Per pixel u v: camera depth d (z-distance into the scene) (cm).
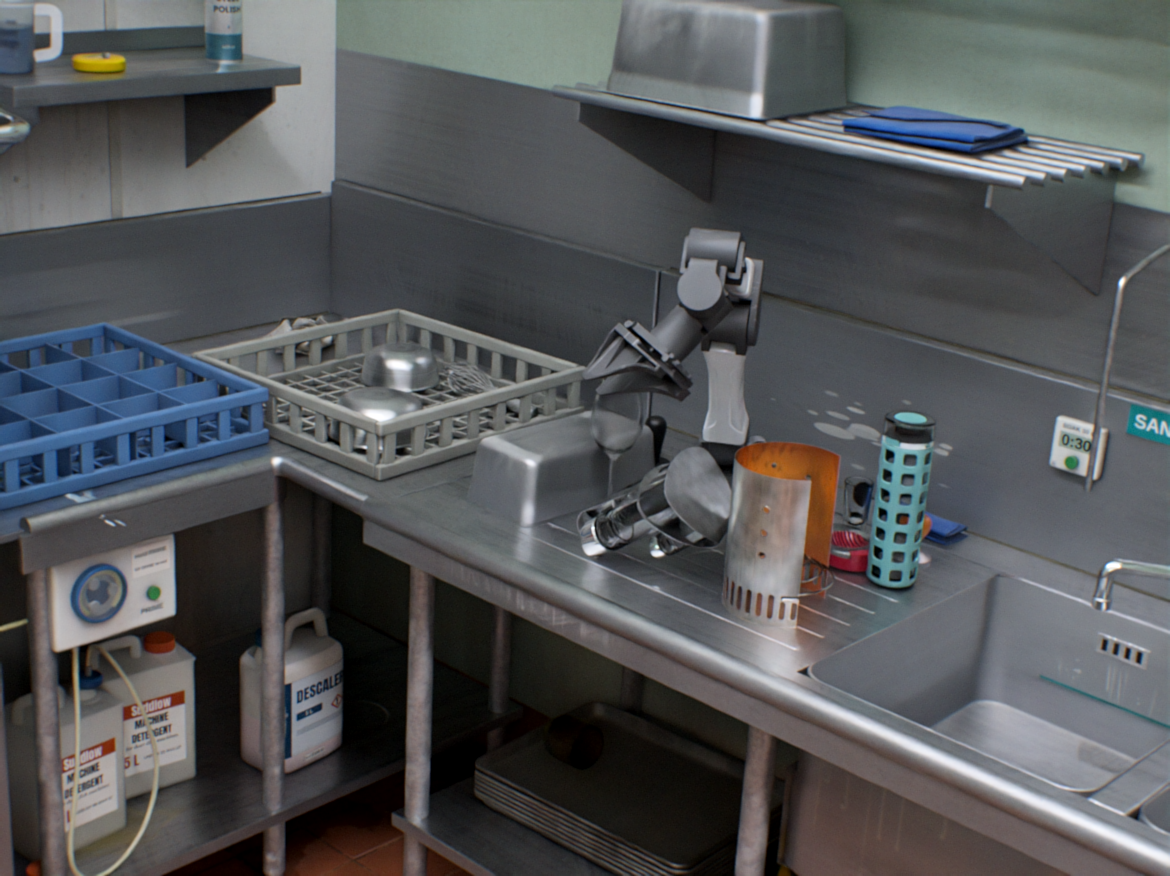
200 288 356.0
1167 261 251.7
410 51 352.2
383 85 359.9
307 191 372.8
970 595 260.6
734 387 265.5
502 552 262.5
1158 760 213.6
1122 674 255.3
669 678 237.9
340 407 291.4
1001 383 270.7
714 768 304.3
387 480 288.9
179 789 324.2
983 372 272.5
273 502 292.2
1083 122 256.2
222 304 361.0
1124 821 199.8
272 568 303.6
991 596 264.9
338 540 403.1
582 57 320.8
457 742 349.2
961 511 280.6
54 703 277.8
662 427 297.4
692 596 252.3
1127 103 251.0
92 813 303.6
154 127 341.6
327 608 394.6
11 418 286.1
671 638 236.4
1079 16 253.2
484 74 339.1
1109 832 195.8
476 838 290.4
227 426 294.9
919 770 211.5
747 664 229.4
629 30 271.3
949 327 279.0
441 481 289.9
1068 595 259.2
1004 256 269.6
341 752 340.0
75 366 313.0
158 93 305.5
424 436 305.1
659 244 317.4
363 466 290.0
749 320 256.0
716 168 304.8
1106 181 252.0
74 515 264.7
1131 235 254.7
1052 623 261.6
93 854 302.9
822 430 296.4
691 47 264.4
